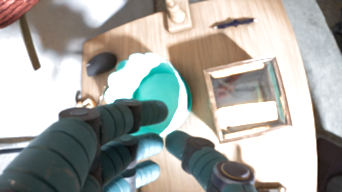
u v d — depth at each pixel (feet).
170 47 1.567
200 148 0.531
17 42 0.959
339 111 3.463
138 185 0.562
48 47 1.343
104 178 0.375
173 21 1.475
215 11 1.481
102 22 2.291
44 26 1.256
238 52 1.421
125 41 1.692
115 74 1.265
